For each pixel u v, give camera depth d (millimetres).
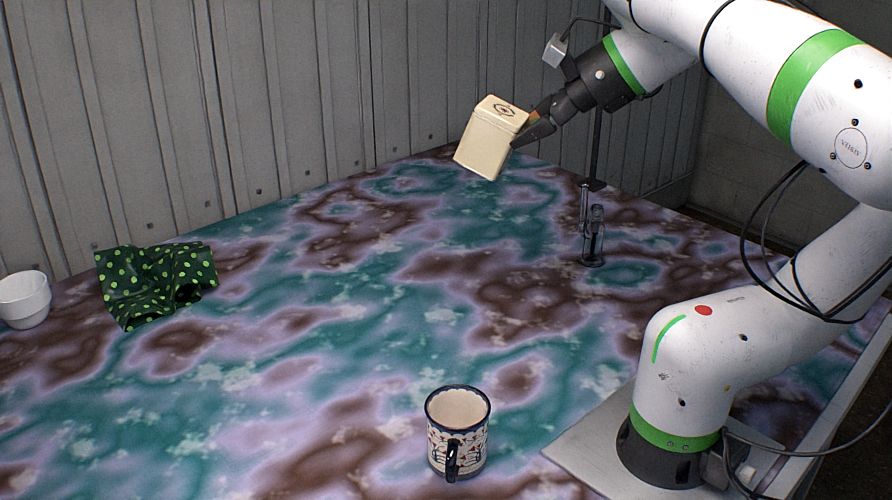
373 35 1771
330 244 1499
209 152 1580
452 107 2063
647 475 894
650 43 871
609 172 2821
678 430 845
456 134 2131
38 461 912
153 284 1338
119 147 1418
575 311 1277
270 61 1588
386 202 1687
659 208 1669
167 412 1022
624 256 1459
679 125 3099
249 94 1593
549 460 951
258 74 1588
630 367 1132
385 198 1707
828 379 1092
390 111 1915
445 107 2054
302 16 1605
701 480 886
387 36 1803
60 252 1402
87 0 1243
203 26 1437
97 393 1052
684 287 1351
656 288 1348
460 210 1649
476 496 894
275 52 1588
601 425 1000
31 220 1335
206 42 1457
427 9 1858
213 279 1308
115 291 1289
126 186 1465
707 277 1385
